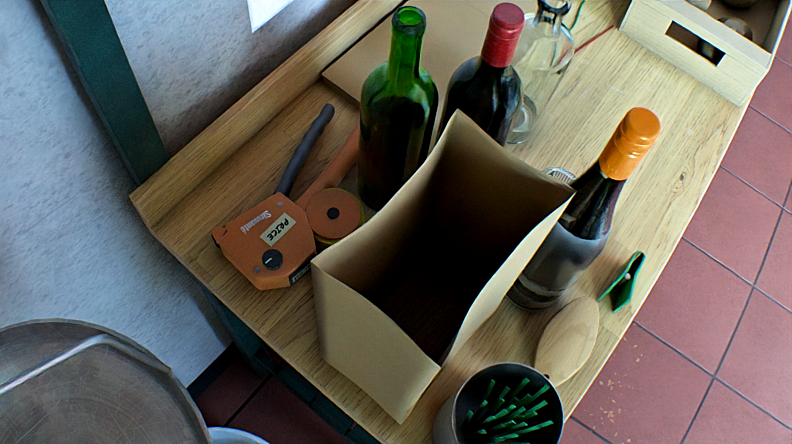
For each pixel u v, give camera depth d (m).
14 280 0.677
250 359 1.306
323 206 0.719
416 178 0.478
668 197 0.755
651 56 0.881
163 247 0.915
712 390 1.404
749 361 1.436
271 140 0.813
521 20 0.515
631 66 0.870
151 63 0.662
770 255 1.596
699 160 0.783
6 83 0.518
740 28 0.834
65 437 0.500
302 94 0.851
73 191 0.678
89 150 0.662
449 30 0.885
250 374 1.483
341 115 0.831
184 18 0.661
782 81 1.939
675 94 0.843
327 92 0.852
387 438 0.615
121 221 0.789
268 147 0.807
